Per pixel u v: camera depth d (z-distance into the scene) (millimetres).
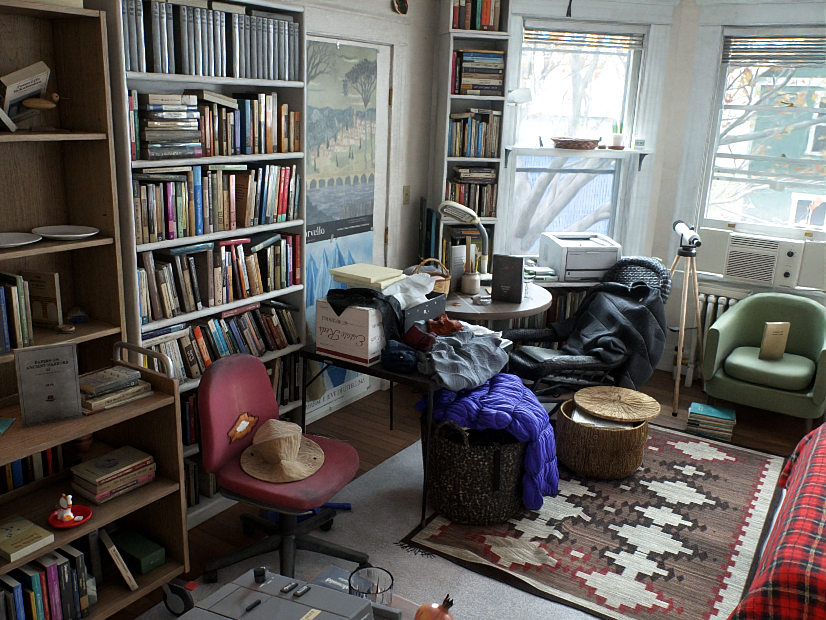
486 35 4301
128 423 2615
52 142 2623
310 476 2715
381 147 4279
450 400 3334
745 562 3062
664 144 4997
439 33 4469
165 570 2561
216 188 2939
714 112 4820
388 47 4166
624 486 3636
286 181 3252
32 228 2619
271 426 2826
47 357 2165
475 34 4288
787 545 2168
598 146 4791
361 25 3909
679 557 3079
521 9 4558
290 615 1239
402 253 4655
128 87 2834
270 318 3334
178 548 2596
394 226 4501
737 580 2943
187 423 3070
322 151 3854
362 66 4004
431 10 4444
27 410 2170
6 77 2276
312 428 4150
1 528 2179
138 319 2723
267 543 2842
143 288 2741
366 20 3935
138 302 2710
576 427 3667
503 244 4944
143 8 2579
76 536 2218
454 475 3164
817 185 4599
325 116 3823
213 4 2775
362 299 3221
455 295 4099
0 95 2316
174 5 2664
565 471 3760
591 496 3530
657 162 5022
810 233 4633
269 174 3159
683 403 4714
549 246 4812
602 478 3686
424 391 4723
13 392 2670
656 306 4173
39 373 2164
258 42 2980
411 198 4628
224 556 2797
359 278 3565
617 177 5156
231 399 2809
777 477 3786
